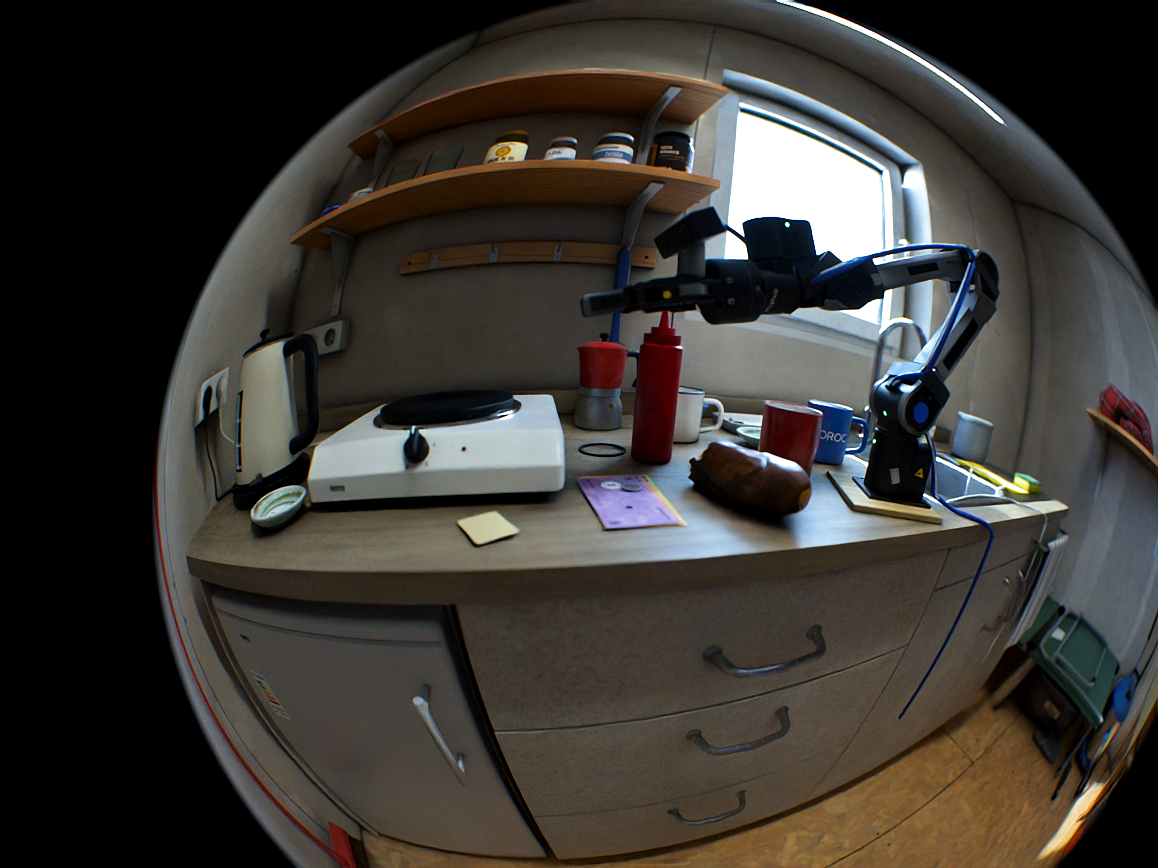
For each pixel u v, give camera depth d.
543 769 0.410
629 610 0.346
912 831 0.679
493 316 0.691
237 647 0.210
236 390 0.291
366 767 0.360
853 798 0.855
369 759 0.356
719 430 0.790
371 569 0.244
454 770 0.346
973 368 1.166
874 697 0.599
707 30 0.288
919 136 0.666
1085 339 0.854
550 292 0.710
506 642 0.321
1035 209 0.695
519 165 0.404
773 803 0.696
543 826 0.485
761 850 0.718
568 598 0.305
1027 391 1.379
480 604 0.299
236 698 0.176
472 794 0.439
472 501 0.377
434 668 0.336
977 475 0.813
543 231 0.644
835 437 0.625
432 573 0.260
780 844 0.732
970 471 0.789
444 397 0.474
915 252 0.985
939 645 0.621
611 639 0.354
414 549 0.281
